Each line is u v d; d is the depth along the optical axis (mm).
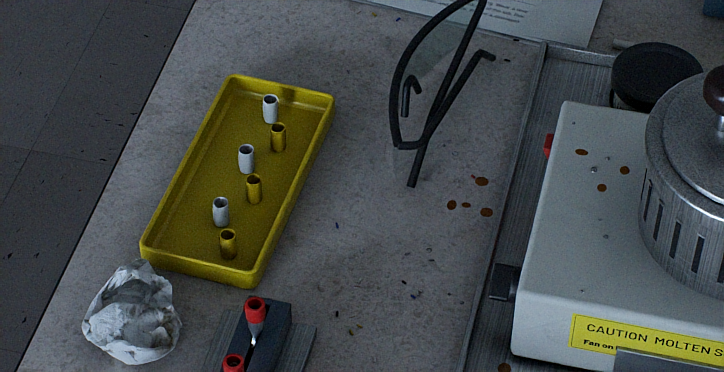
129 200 992
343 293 945
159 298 925
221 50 1082
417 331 927
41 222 2071
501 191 1000
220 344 912
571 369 906
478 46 1087
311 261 961
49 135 2173
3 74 2251
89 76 2250
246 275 935
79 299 940
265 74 1067
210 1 1114
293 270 956
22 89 2231
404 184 1003
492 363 908
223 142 1021
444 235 976
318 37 1091
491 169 1012
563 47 1066
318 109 1040
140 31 2312
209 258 958
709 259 852
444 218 985
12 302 1984
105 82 2242
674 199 839
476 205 992
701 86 880
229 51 1081
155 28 2316
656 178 848
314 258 963
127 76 2250
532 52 1083
